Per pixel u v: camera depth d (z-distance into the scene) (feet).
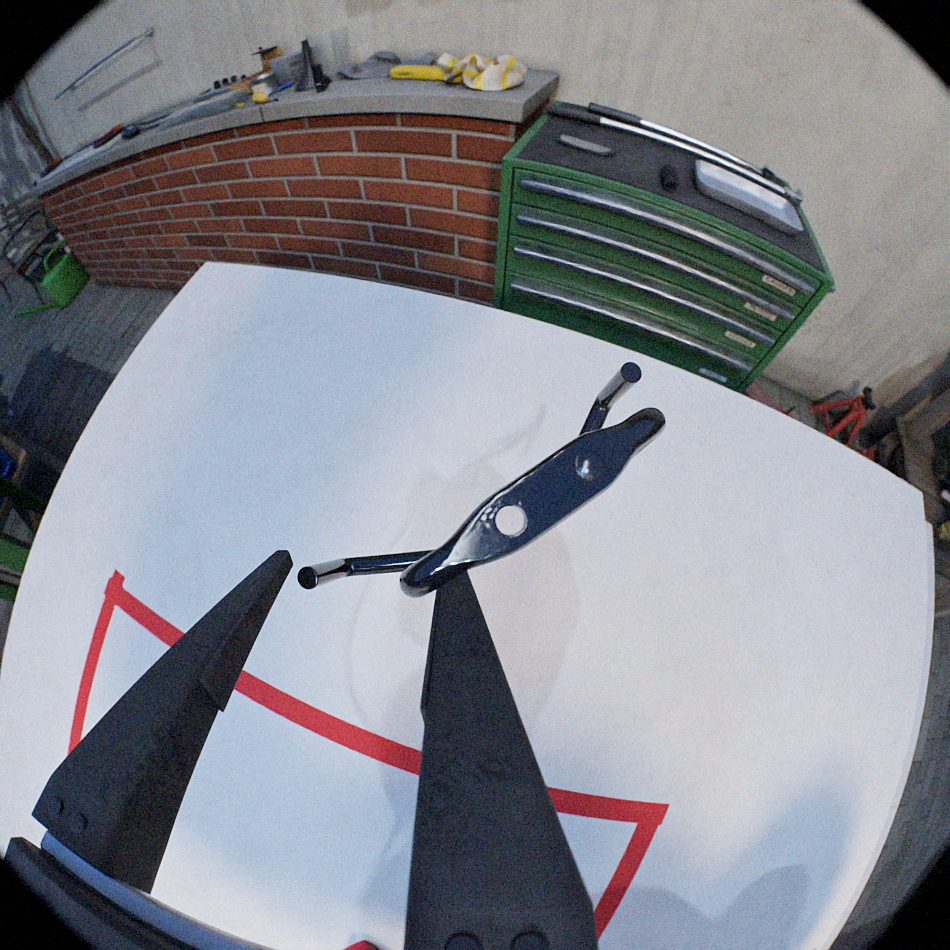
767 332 2.126
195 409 1.450
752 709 1.058
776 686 1.083
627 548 1.276
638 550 1.274
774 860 0.799
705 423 1.465
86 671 1.008
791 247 1.676
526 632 1.175
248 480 1.337
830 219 2.377
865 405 3.458
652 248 2.000
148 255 4.282
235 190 3.061
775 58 1.382
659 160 1.944
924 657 1.059
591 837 0.917
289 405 1.455
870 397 3.415
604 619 1.190
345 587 1.212
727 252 1.750
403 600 1.203
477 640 0.287
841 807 0.844
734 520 1.316
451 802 0.168
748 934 0.648
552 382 1.510
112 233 3.872
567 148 1.907
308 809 0.930
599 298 2.533
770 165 2.284
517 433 1.424
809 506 1.341
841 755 0.942
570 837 0.920
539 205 2.042
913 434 3.058
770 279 1.834
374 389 1.484
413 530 1.287
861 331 3.160
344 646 1.143
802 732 1.005
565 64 2.202
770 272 1.717
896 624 1.130
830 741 0.974
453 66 1.828
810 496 1.357
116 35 1.418
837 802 0.858
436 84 2.016
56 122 2.432
